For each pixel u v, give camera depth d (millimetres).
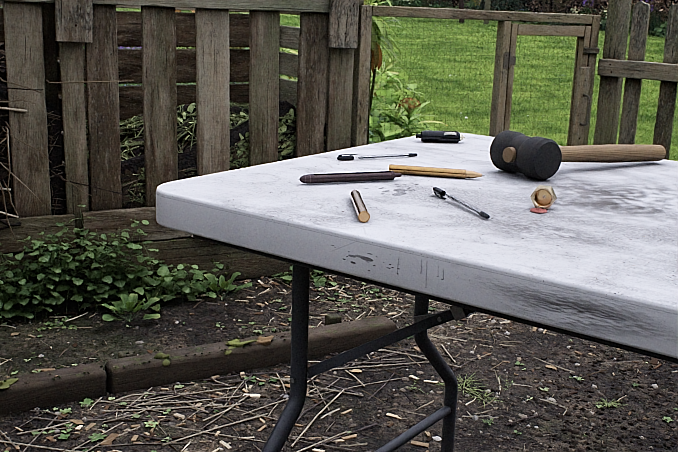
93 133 2842
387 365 2485
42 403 2173
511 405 2276
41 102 2747
